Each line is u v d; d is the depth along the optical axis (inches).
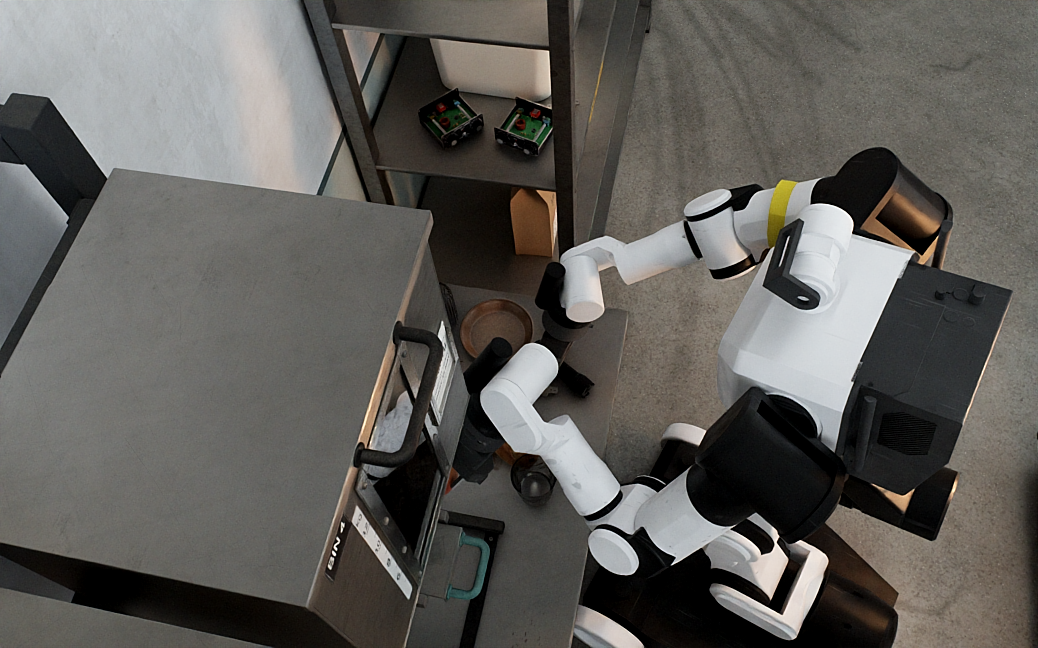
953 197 113.62
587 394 69.61
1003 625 88.47
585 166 94.73
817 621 77.19
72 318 30.86
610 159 113.97
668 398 102.50
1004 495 94.74
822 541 86.93
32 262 39.00
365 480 29.98
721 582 79.76
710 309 107.84
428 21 60.78
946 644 87.94
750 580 78.28
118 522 27.15
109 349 30.16
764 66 126.43
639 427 100.98
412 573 38.49
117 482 27.79
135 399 29.17
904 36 127.60
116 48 42.40
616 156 114.15
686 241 58.38
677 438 92.60
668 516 46.31
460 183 94.64
